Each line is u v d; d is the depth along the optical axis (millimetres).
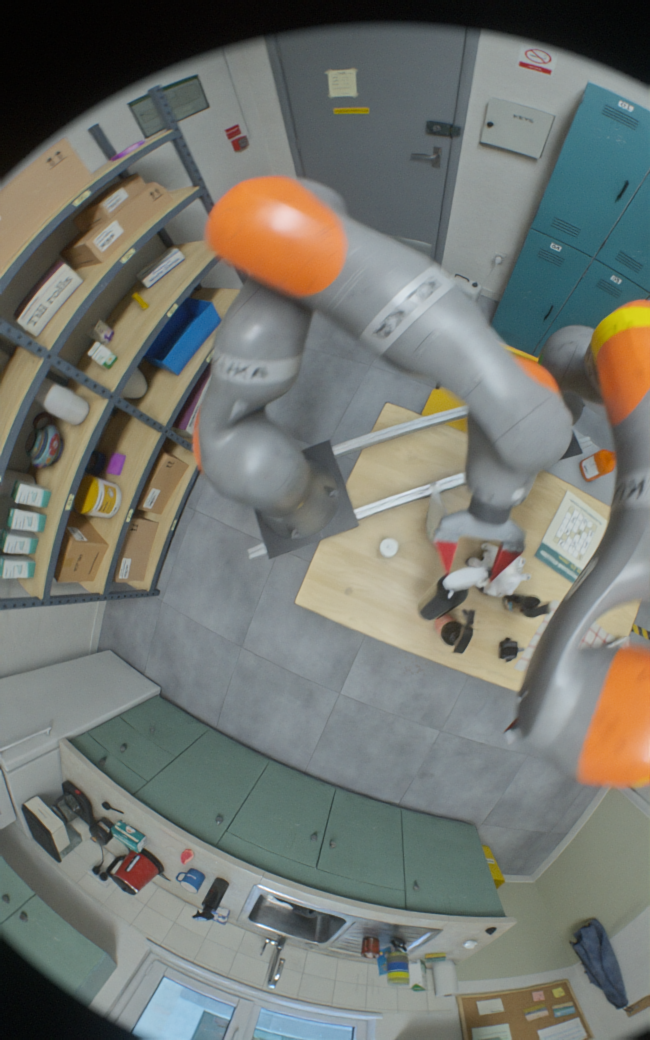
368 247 225
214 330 1241
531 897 1358
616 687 199
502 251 1326
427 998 499
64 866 463
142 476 1229
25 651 1026
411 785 1652
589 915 902
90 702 1116
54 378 760
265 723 1667
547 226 761
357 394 1734
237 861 775
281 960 515
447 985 543
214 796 1092
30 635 1062
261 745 1662
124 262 536
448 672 1679
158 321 862
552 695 220
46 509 828
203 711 1669
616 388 249
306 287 252
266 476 517
